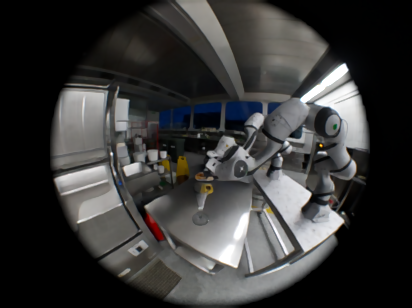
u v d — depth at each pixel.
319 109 0.139
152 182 0.698
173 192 0.481
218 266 0.195
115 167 0.552
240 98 3.714
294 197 0.437
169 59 1.513
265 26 0.450
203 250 0.183
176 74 2.276
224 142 0.542
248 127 0.576
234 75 2.099
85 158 0.382
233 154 0.366
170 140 2.950
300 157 2.443
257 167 0.375
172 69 1.975
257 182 0.703
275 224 0.843
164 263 0.381
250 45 0.986
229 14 0.390
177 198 0.435
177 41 0.973
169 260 0.427
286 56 0.912
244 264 0.413
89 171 0.387
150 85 2.618
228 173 0.320
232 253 0.170
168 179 1.789
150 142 3.120
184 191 0.505
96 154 0.492
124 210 0.263
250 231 0.822
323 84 0.847
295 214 0.299
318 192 0.239
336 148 0.148
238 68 1.872
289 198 0.441
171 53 1.308
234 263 0.134
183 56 1.475
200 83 2.980
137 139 2.601
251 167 0.381
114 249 0.143
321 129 0.140
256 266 0.362
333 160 0.172
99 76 0.946
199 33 0.714
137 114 5.275
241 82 2.597
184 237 0.225
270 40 0.702
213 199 0.457
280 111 0.227
